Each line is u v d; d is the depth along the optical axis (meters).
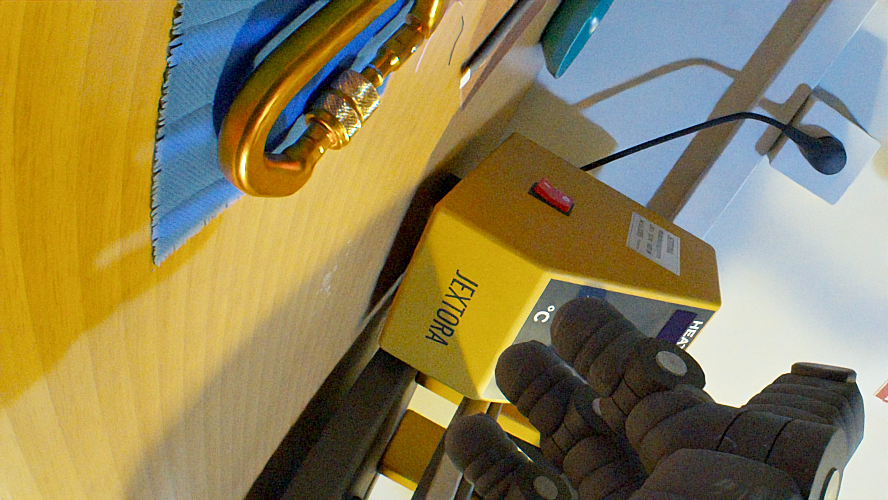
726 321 0.741
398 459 0.619
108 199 0.073
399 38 0.171
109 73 0.060
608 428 0.115
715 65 0.624
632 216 0.531
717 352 0.758
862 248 0.713
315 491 0.281
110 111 0.064
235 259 0.147
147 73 0.071
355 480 0.345
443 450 0.389
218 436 0.180
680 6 0.599
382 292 0.428
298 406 0.306
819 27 0.588
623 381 0.104
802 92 0.613
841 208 0.692
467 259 0.370
